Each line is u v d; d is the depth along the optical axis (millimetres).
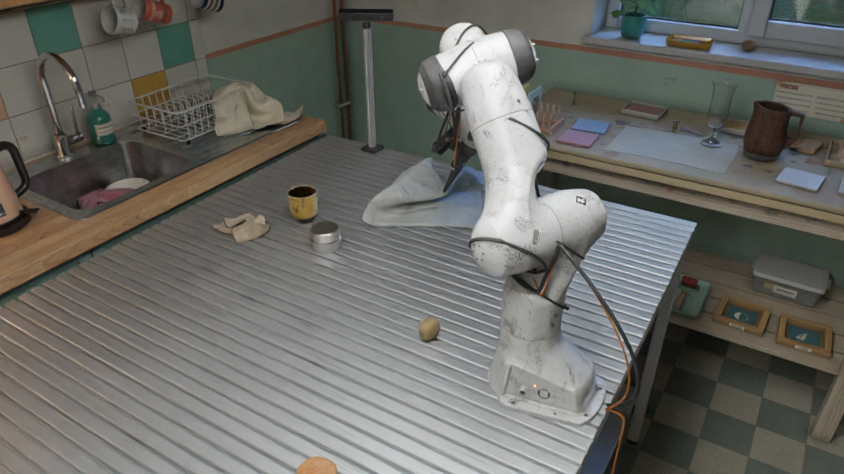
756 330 2230
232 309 1441
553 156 2237
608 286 1507
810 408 2337
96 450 1098
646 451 2179
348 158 2156
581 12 2579
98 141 2171
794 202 1879
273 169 2085
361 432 1144
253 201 1893
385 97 3309
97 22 2145
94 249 1735
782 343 2189
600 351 1310
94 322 1404
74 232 1677
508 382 1175
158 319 1412
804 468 2107
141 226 1847
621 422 1993
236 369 1281
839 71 2169
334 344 1340
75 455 1088
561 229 1022
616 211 1822
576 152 2188
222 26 2608
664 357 2587
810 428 2255
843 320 2305
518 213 999
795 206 1879
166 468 1065
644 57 2526
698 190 2015
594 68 2655
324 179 2017
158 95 2430
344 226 1761
